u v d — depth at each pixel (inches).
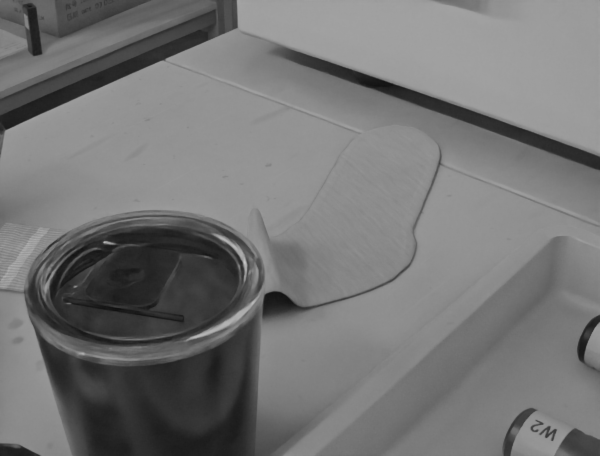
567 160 25.87
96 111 28.20
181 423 14.14
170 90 29.28
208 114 27.98
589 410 17.93
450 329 17.68
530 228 23.21
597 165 25.66
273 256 20.70
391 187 24.55
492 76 24.96
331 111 28.11
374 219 23.36
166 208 23.94
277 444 17.54
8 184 24.90
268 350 19.65
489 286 18.72
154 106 28.42
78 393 13.96
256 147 26.40
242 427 15.19
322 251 22.29
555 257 20.33
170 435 14.22
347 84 29.57
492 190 24.61
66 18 92.90
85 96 29.02
